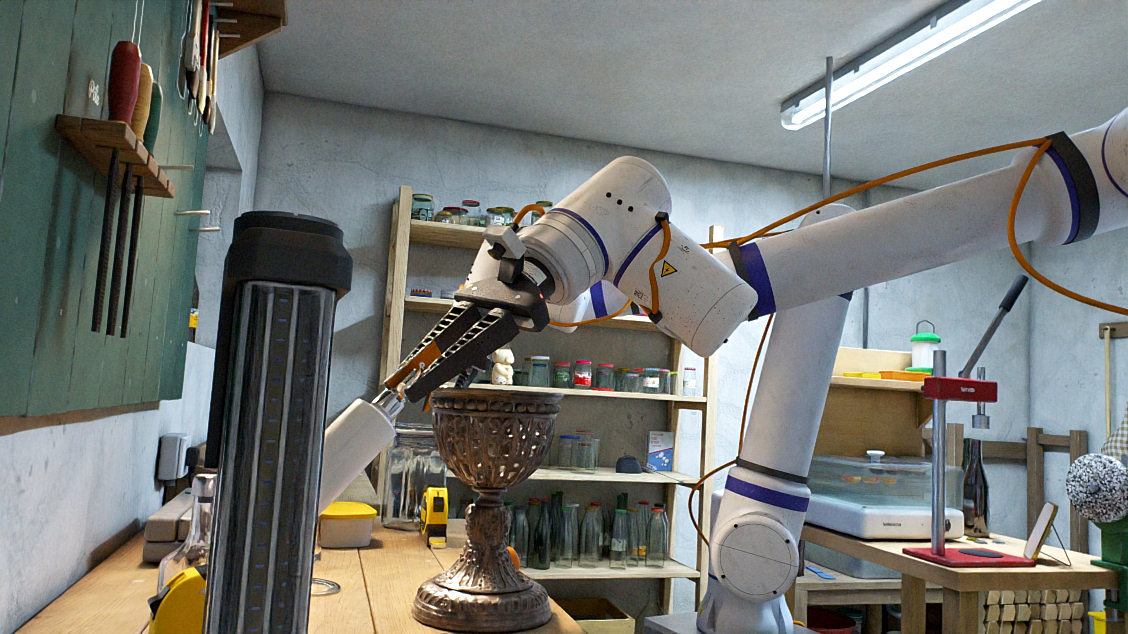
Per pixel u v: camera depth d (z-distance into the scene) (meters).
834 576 3.188
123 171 0.939
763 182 3.782
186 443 1.689
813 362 1.496
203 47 1.457
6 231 0.693
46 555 0.996
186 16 1.361
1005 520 4.033
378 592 1.137
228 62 2.141
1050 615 3.598
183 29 1.346
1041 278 0.907
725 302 0.875
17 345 0.740
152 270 1.267
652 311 0.901
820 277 1.004
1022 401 4.124
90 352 0.971
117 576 1.146
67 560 1.085
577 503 3.244
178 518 1.252
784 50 2.539
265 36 1.710
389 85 3.021
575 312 1.600
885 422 2.483
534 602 1.012
